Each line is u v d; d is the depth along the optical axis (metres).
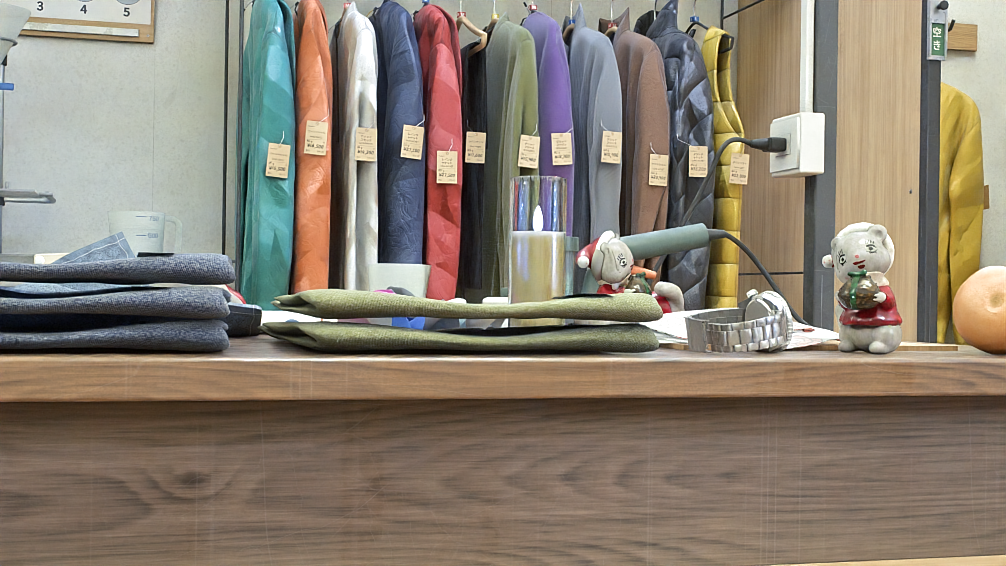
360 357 0.798
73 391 0.752
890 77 2.569
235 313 1.087
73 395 0.752
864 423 0.920
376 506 0.829
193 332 0.803
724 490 0.892
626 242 1.398
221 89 2.925
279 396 0.783
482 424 0.847
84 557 0.782
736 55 3.257
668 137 2.642
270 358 0.782
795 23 2.952
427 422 0.837
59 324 1.071
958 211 3.310
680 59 2.701
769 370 0.868
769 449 0.901
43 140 2.826
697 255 2.670
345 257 2.506
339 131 2.703
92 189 2.853
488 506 0.848
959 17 3.426
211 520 0.802
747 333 0.904
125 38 2.860
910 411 0.930
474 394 0.815
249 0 2.941
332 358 0.792
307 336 0.867
